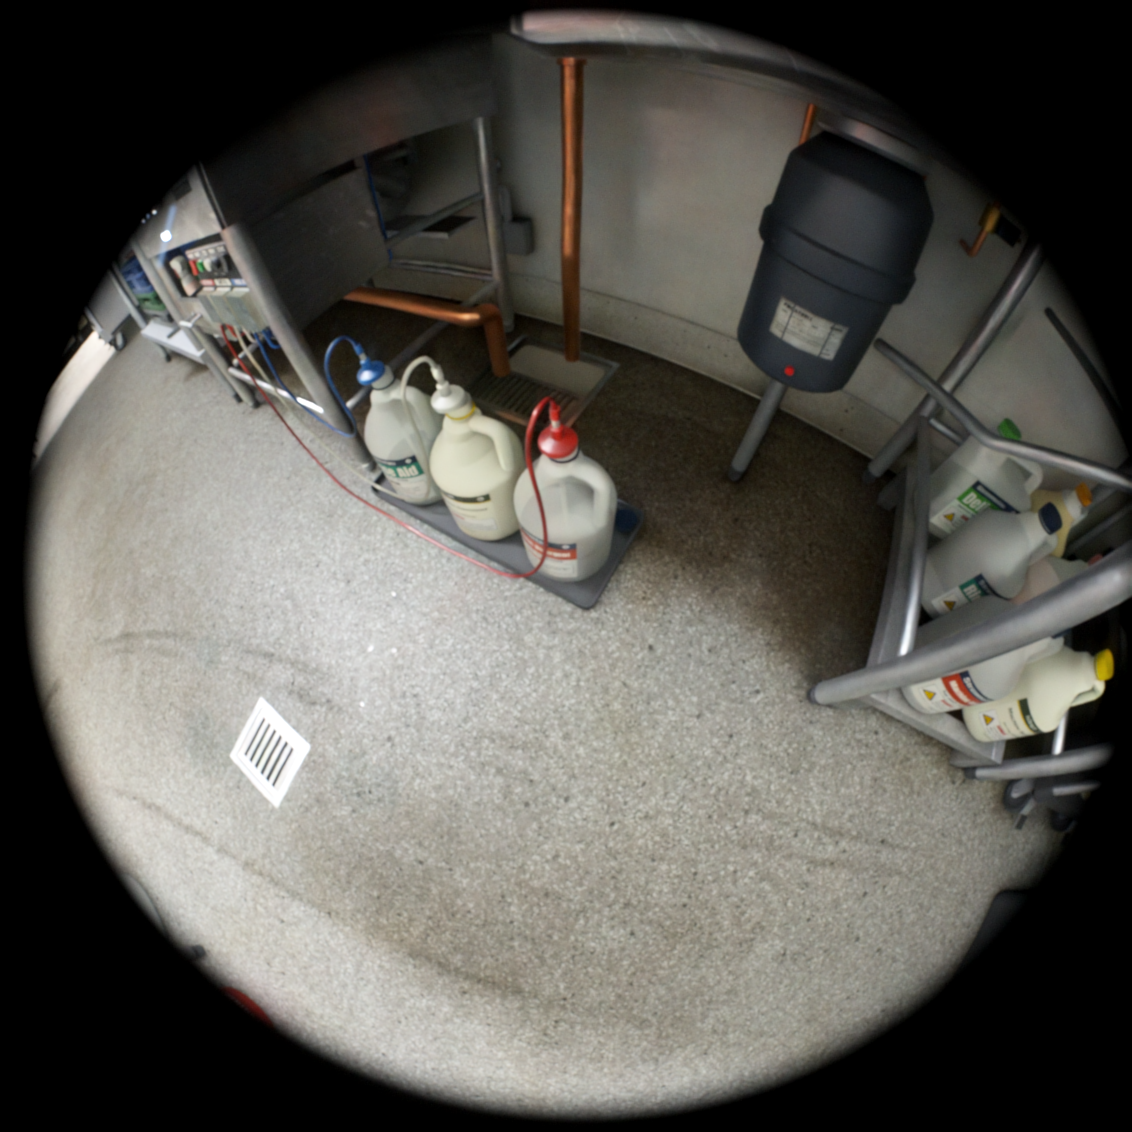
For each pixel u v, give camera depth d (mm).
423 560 771
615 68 379
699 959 478
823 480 857
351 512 816
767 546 787
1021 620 237
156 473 896
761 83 154
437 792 604
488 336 796
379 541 788
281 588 744
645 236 728
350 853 546
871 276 306
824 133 225
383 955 464
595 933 507
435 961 470
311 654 691
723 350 892
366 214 470
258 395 998
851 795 589
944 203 328
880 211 241
